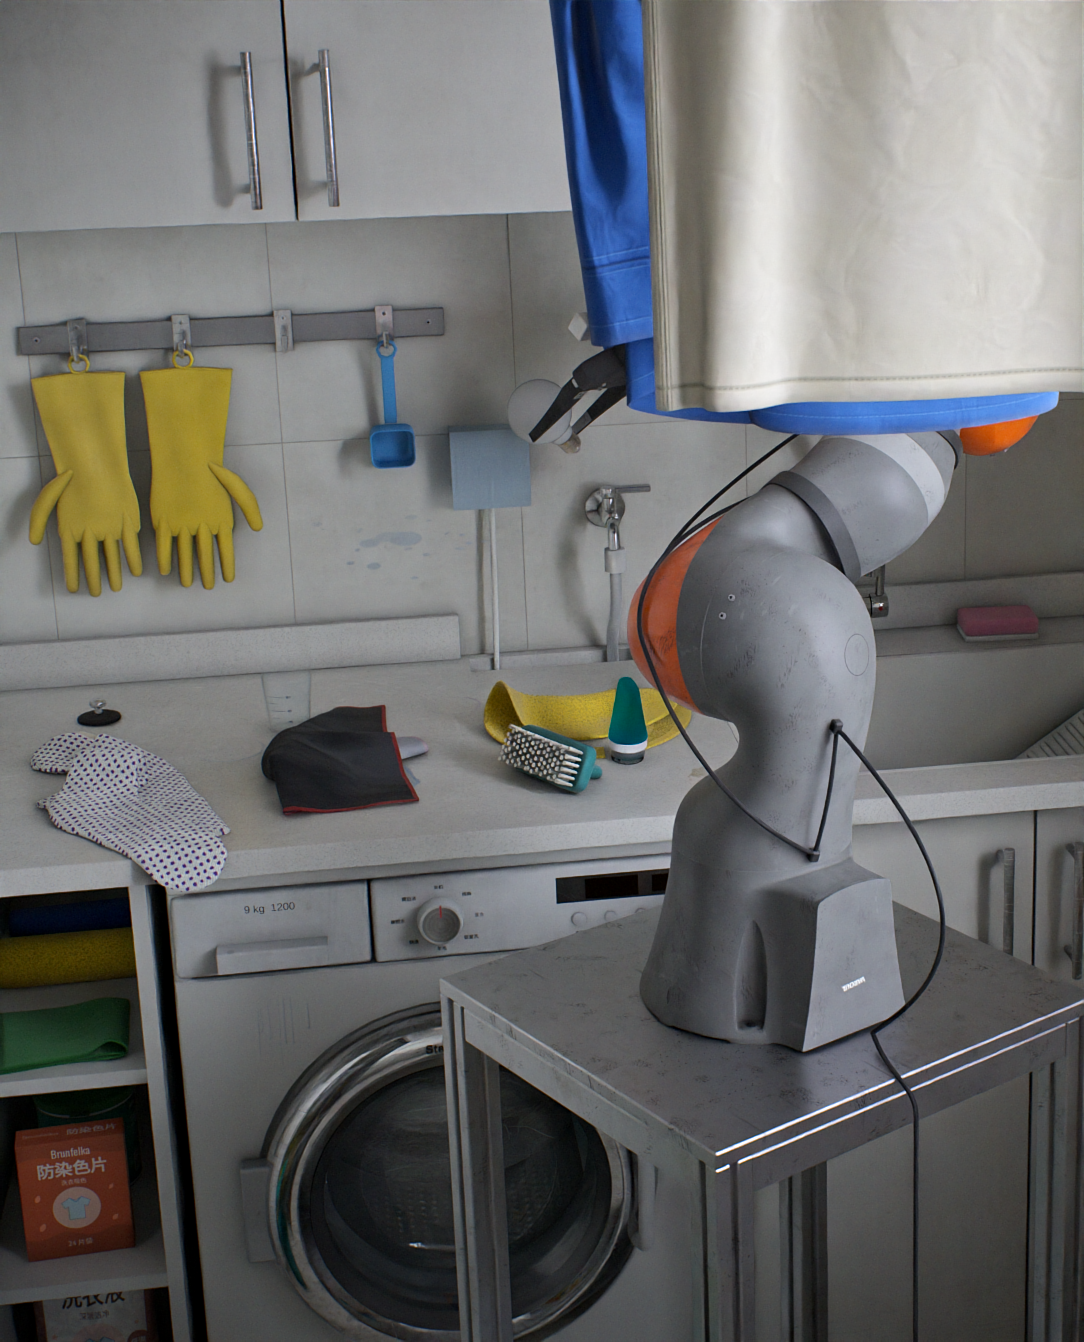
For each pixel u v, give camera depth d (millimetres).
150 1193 2928
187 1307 2775
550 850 2619
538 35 2665
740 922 2225
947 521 3256
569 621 3201
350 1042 2720
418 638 3151
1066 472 3267
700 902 2242
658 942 2299
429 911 2657
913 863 2748
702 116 1526
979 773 2740
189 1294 2813
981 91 1541
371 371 3059
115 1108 2901
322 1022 2698
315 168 2662
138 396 3015
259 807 2675
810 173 1551
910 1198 2873
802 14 1521
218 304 3001
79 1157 2763
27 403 2993
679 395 1580
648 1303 2876
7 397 2987
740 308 1549
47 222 2628
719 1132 2072
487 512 3138
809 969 2191
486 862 2676
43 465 3018
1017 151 1560
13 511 3028
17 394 2988
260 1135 2723
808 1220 2724
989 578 3280
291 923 2653
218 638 3103
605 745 2848
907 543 2319
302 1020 2693
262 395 3043
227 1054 2688
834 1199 2855
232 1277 2768
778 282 1562
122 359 2999
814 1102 2120
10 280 2948
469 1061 2368
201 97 2619
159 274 2978
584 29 1719
